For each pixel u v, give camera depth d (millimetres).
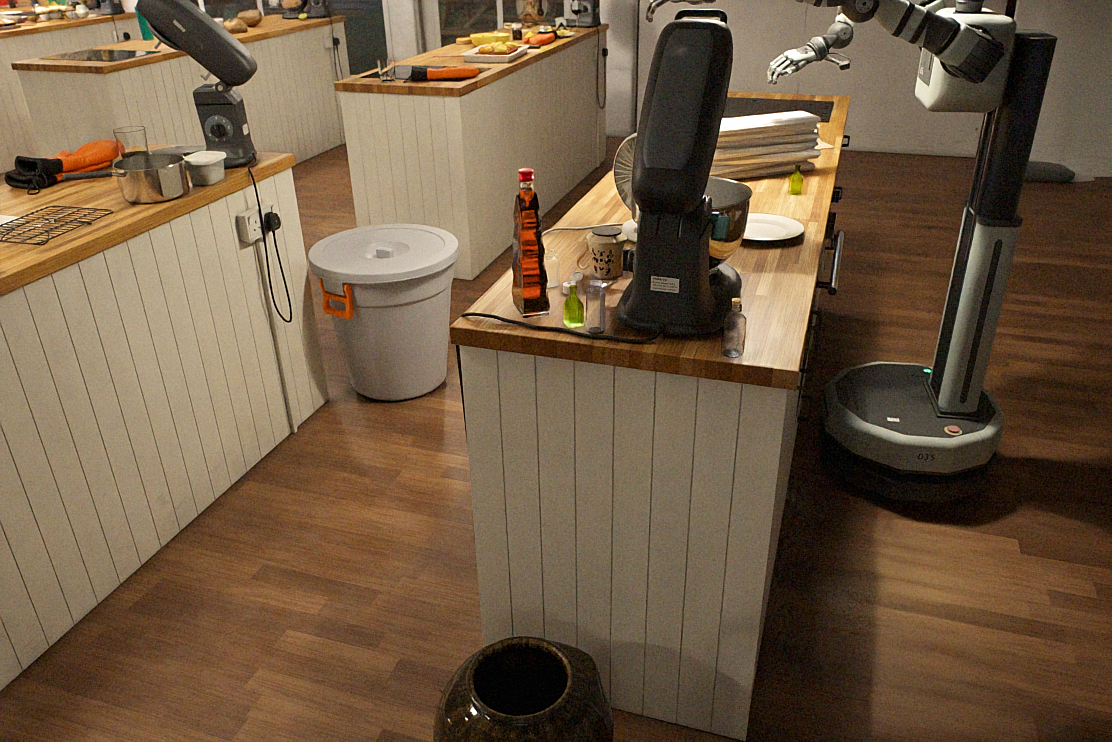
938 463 2499
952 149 6161
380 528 2568
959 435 2500
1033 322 3734
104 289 2184
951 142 6145
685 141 1385
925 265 4344
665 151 1388
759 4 6131
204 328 2553
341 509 2654
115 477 2301
